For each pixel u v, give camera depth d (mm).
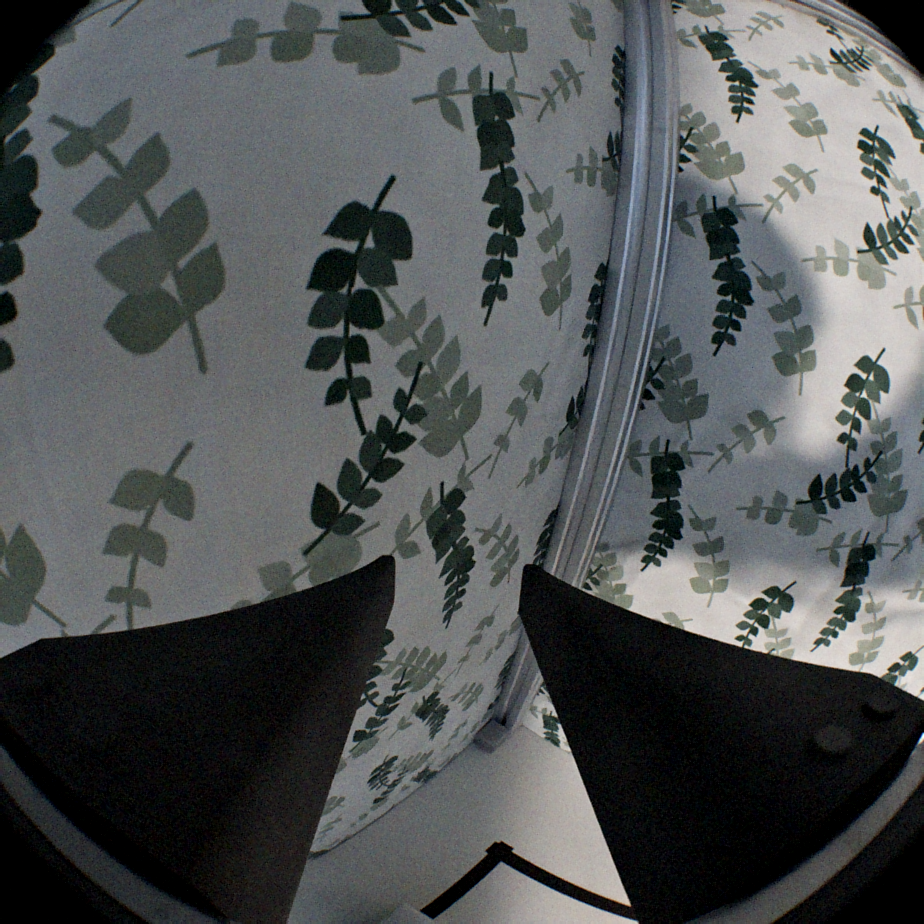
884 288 117
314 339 98
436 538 176
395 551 157
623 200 189
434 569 184
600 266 204
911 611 126
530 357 181
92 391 56
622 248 200
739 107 132
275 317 87
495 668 325
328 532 126
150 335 64
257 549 106
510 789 339
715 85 134
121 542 70
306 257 86
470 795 329
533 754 384
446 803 317
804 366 171
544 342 186
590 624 51
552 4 89
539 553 287
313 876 200
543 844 270
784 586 204
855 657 162
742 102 129
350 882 205
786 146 125
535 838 278
